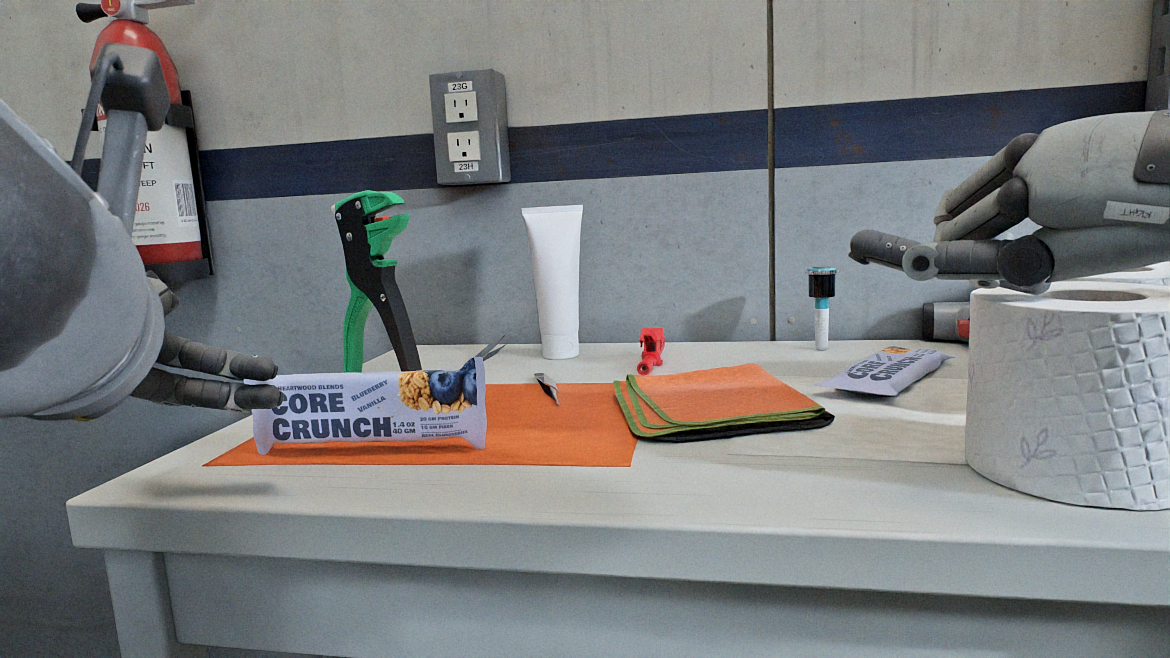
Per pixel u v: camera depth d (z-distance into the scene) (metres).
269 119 0.871
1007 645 0.355
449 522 0.384
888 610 0.364
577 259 0.745
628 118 0.788
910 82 0.728
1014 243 0.313
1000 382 0.379
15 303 0.175
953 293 0.754
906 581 0.342
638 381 0.576
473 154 0.780
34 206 0.176
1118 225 0.285
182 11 0.869
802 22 0.738
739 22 0.749
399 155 0.847
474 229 0.844
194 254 0.861
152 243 0.826
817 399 0.559
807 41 0.740
